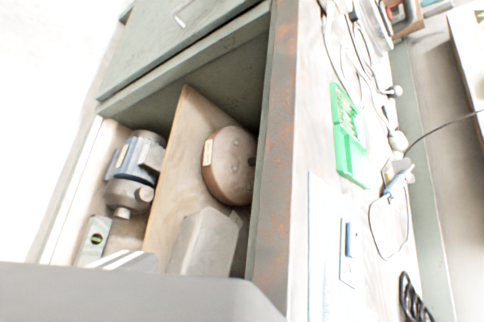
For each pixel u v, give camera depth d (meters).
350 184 0.401
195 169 0.654
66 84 0.943
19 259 0.759
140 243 0.861
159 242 0.544
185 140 0.646
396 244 0.553
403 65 0.924
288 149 0.292
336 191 0.346
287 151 0.292
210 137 0.670
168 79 0.664
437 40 0.925
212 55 0.586
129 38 0.862
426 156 0.771
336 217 0.331
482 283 0.627
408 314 0.470
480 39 0.732
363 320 0.338
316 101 0.358
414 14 0.713
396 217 0.597
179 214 0.594
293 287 0.237
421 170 0.765
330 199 0.326
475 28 0.751
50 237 0.680
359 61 0.595
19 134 0.813
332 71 0.436
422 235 0.703
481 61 0.709
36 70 0.878
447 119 0.810
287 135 0.300
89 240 0.727
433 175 0.774
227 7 0.538
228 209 0.716
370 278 0.395
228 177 0.641
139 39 0.795
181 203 0.604
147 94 0.722
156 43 0.696
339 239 0.325
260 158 0.360
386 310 0.425
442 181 0.755
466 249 0.668
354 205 0.389
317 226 0.287
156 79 0.667
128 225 0.842
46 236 0.691
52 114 0.892
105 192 0.730
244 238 0.743
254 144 0.731
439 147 0.793
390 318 0.434
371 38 0.747
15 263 0.053
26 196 0.798
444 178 0.755
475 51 0.728
